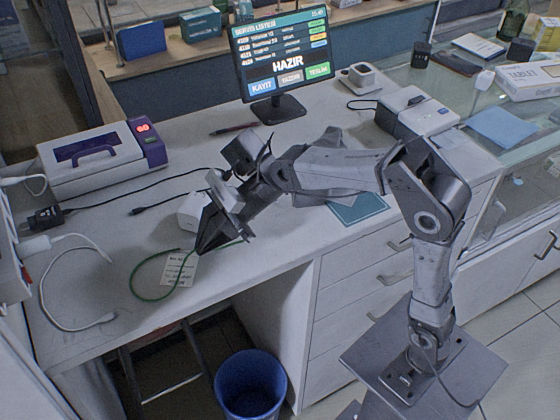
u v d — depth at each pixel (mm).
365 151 700
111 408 1290
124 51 2307
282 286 1205
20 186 1041
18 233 948
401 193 630
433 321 767
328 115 1253
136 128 1078
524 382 1755
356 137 1191
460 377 877
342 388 1722
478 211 1227
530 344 1862
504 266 1596
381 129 1216
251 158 813
